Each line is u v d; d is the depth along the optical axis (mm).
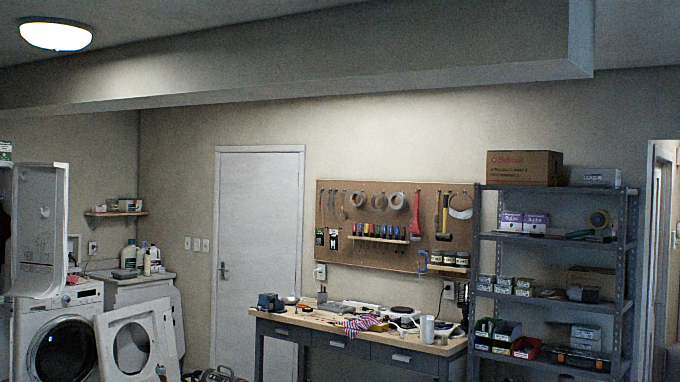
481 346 3349
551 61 1863
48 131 5080
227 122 5125
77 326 4367
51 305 4235
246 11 2434
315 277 4567
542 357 3252
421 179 4050
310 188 4600
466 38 2015
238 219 5045
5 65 3825
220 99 3054
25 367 4103
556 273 3528
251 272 4955
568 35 1821
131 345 4947
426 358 3379
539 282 3586
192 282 5372
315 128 4575
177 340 5338
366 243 4271
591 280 3196
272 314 3989
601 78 3388
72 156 5271
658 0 2099
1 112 4057
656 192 4135
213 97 2984
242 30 2621
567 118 3497
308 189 4611
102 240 5546
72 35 2668
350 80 2352
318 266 4518
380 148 4239
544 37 1863
